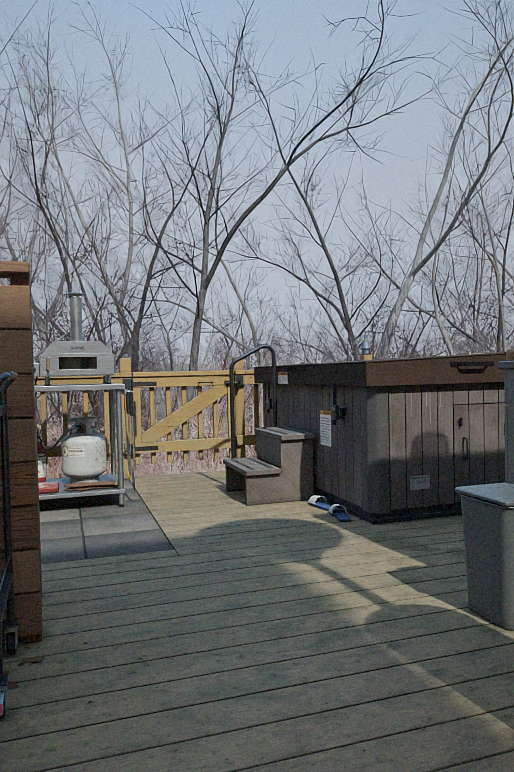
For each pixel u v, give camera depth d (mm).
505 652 1853
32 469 1970
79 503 4181
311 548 2982
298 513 3721
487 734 1442
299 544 3056
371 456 3411
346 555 2857
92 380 4988
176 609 2250
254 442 5429
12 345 1943
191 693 1657
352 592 2381
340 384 3621
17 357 1949
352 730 1471
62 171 18461
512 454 2431
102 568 2748
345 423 3681
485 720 1499
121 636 2029
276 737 1450
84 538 3273
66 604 2323
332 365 3720
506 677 1704
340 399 3737
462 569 2621
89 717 1552
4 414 1889
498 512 1994
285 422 4678
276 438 4093
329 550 2942
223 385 5334
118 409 3986
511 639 1939
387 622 2091
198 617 2172
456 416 3548
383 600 2291
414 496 3473
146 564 2791
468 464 3581
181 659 1855
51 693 1674
